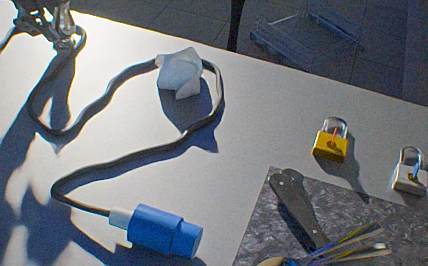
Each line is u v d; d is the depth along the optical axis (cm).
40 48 95.5
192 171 76.0
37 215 66.9
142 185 73.0
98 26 103.1
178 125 83.2
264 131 84.3
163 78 86.9
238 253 65.6
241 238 67.8
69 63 92.8
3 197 68.4
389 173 79.8
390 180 78.7
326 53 305.9
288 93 92.6
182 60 86.5
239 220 70.1
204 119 83.5
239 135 82.9
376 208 73.6
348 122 88.3
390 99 94.7
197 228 62.9
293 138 83.7
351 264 64.0
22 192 69.5
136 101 86.6
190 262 64.2
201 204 71.5
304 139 83.8
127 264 63.0
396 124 89.3
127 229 62.6
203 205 71.4
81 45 97.1
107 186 72.1
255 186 75.1
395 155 83.1
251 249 66.2
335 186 76.1
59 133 77.9
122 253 64.1
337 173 78.7
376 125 88.5
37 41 97.2
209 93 90.3
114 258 63.4
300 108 89.8
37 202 68.5
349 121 88.5
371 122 88.9
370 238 69.3
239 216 70.6
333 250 65.4
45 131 79.0
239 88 92.2
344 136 83.5
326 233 69.3
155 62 91.6
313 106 90.6
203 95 89.7
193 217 69.7
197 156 78.5
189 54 90.6
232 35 247.3
